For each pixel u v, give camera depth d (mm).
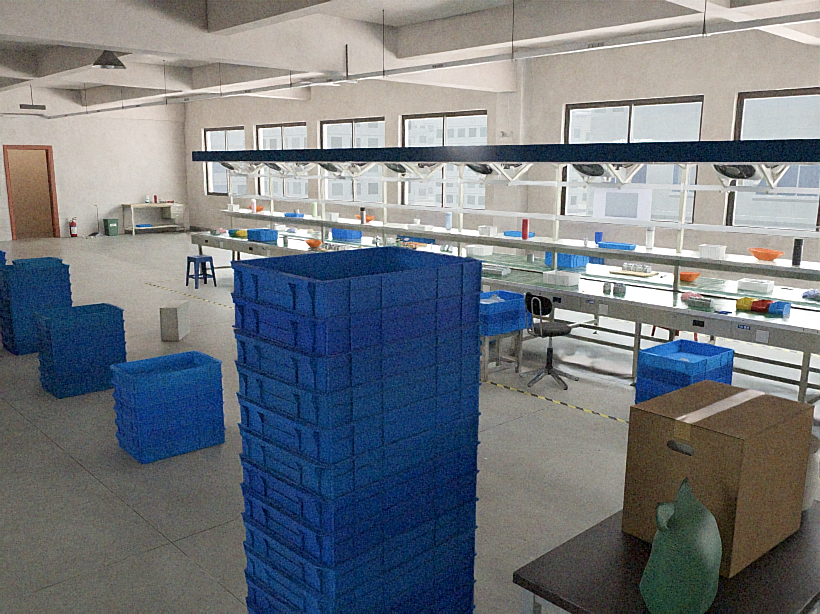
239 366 1990
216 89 14080
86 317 5815
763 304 5670
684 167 6206
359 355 1808
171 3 7457
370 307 1811
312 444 1829
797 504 2184
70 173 18166
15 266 7164
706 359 4941
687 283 6883
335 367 1760
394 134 13786
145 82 13140
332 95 15007
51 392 5877
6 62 11608
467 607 2285
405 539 2029
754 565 2026
